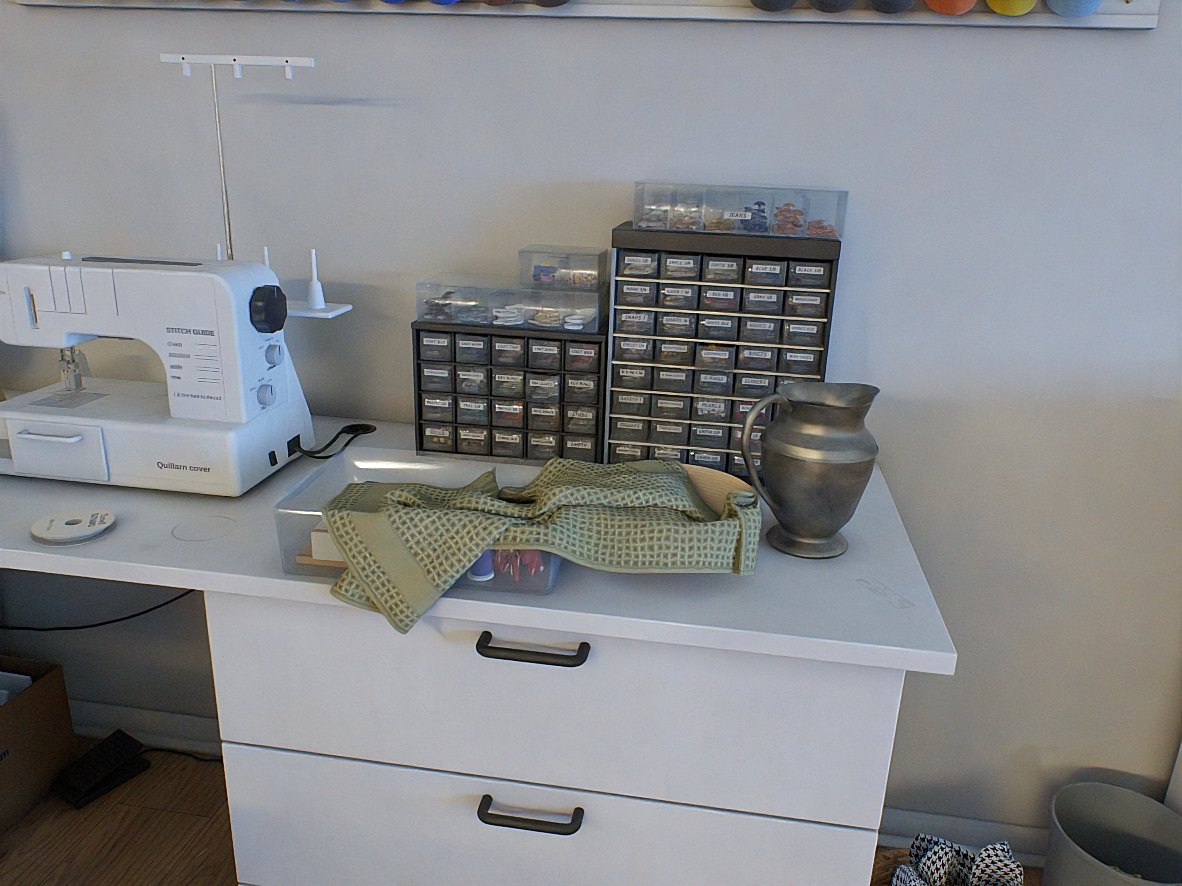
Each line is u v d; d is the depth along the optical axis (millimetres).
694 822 1035
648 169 1358
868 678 945
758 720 981
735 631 924
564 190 1387
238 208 1476
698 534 962
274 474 1290
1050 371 1360
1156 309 1311
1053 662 1505
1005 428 1397
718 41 1289
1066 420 1379
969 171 1292
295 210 1462
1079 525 1426
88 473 1196
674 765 1015
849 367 1404
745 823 1025
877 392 1095
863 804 994
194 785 1726
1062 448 1393
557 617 950
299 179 1445
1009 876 1198
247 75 1406
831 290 1213
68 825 1616
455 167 1401
